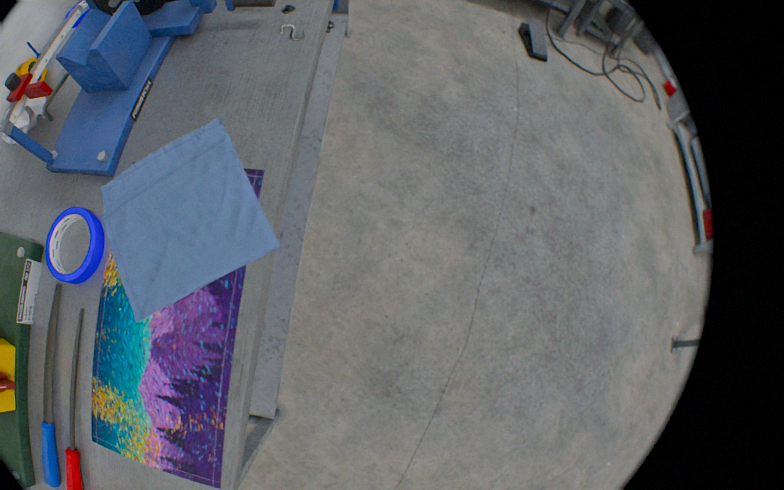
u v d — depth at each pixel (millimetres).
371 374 1175
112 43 334
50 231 356
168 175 384
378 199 1328
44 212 386
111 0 355
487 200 1321
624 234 1271
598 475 977
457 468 1067
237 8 463
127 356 338
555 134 1401
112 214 377
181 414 323
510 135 1395
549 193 1326
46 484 285
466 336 1197
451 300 1231
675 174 1357
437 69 1486
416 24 1569
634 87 1522
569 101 1456
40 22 448
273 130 401
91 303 355
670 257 1229
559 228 1286
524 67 1505
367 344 1202
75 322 349
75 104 407
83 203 386
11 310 322
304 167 1192
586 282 1225
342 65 1492
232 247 361
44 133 421
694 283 1179
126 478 300
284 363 1191
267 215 375
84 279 356
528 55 1520
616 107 1463
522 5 1663
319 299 1244
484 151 1375
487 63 1503
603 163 1365
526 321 1199
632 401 1062
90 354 339
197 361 338
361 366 1183
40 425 311
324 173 1358
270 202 379
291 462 1097
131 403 325
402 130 1400
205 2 412
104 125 392
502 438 1087
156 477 303
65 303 355
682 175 1356
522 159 1366
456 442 1096
